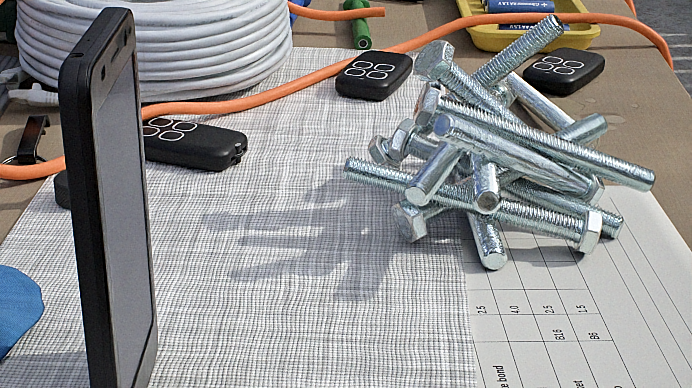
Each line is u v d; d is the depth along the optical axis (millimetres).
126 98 355
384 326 436
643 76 719
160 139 572
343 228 512
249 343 424
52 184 550
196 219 518
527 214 486
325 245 497
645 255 496
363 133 618
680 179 573
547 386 404
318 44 767
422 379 404
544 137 504
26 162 573
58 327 431
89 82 303
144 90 626
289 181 558
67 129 305
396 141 532
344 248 495
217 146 565
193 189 548
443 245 499
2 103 642
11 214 522
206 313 443
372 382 402
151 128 584
